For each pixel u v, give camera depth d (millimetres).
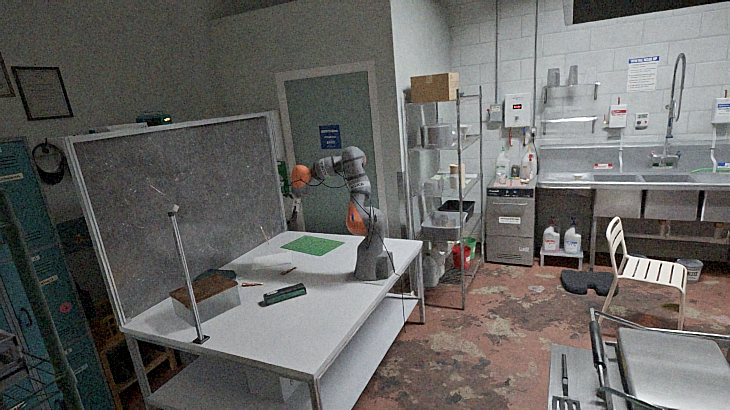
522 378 2571
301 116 3455
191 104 3479
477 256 4417
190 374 2559
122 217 2259
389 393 2550
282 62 3380
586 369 1340
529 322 3146
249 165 3175
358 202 2444
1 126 2329
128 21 2961
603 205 3597
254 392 2319
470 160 4574
